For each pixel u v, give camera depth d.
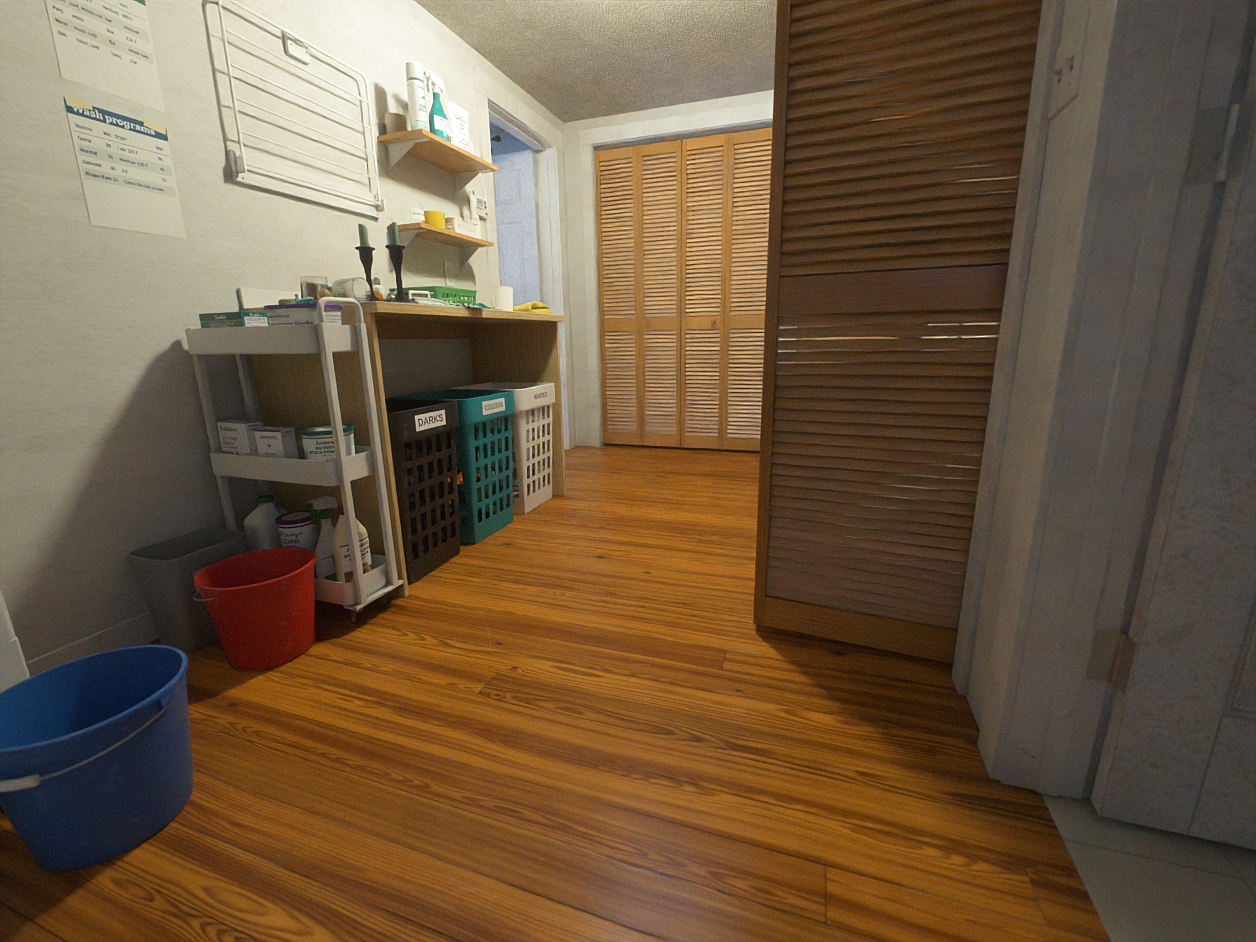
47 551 1.246
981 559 1.107
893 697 1.184
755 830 0.870
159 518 1.463
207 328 1.415
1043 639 0.874
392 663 1.341
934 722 1.104
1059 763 0.899
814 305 1.222
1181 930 0.707
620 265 3.673
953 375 1.141
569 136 3.547
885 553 1.288
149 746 0.843
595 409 3.911
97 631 1.345
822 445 1.350
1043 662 0.882
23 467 1.198
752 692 1.210
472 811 0.915
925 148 1.080
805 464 1.314
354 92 1.977
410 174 2.271
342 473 1.404
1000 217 1.049
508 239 3.654
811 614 1.384
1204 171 0.686
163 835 0.874
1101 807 0.863
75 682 0.935
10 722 0.853
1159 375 0.749
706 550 2.019
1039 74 0.930
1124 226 0.725
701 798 0.933
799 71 1.141
